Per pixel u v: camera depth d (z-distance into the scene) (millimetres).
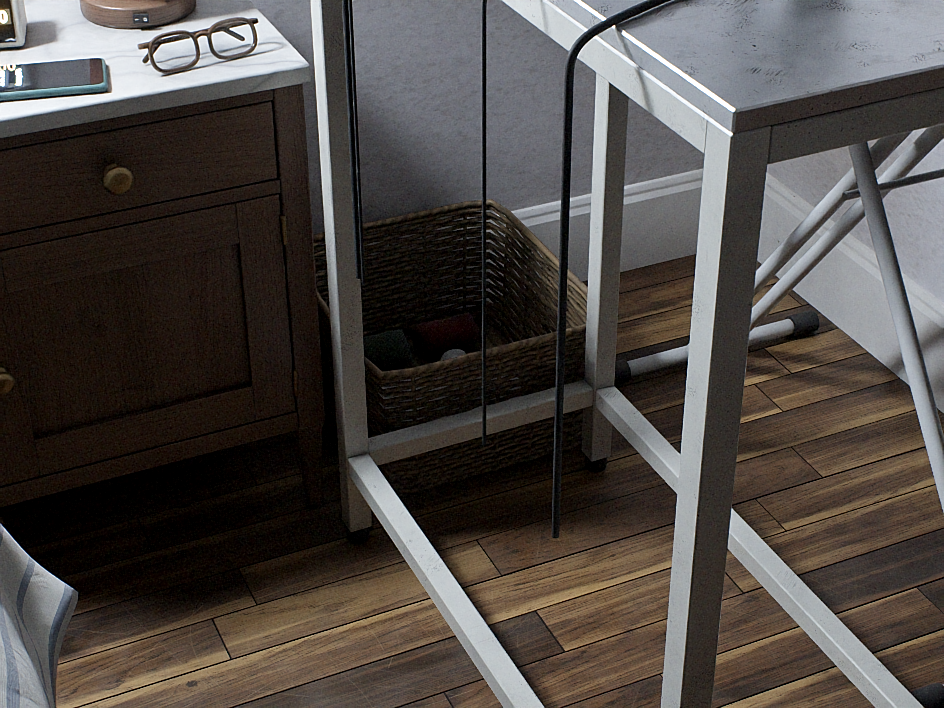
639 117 2433
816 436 2185
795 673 1815
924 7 1106
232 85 1701
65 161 1682
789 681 1805
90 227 1731
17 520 2046
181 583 1945
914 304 2233
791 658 1835
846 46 1052
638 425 1979
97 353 1820
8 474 1841
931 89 1038
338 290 1803
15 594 1328
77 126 1668
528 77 2316
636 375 2292
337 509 2060
